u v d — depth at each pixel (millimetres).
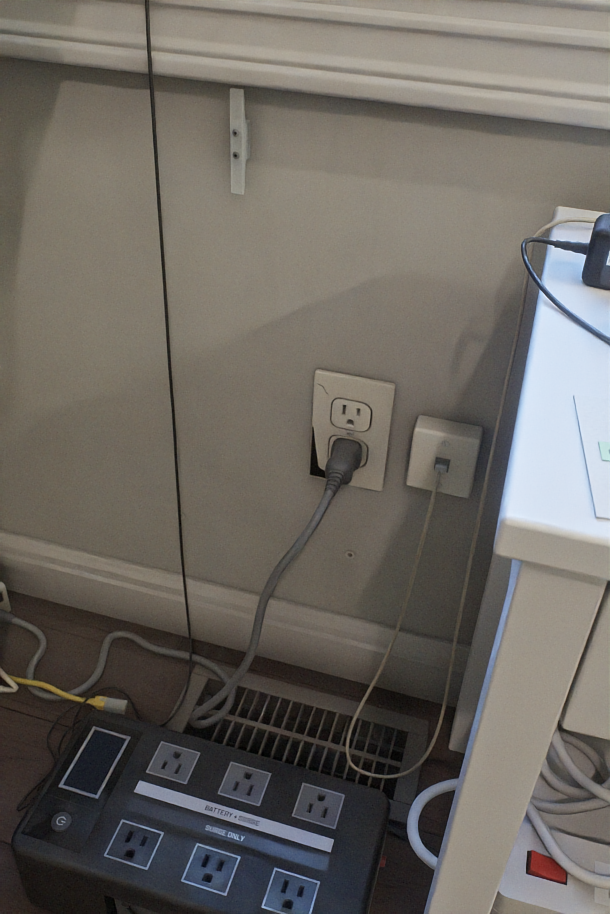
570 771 618
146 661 947
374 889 757
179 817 699
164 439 830
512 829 445
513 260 630
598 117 543
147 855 673
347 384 727
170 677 931
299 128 619
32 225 733
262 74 587
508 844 454
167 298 736
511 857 577
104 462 872
